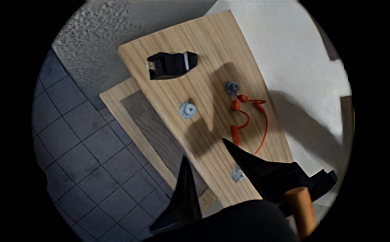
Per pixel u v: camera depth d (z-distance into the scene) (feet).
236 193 1.028
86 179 2.758
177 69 0.732
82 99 2.769
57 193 2.426
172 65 0.720
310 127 1.163
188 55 0.716
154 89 0.736
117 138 3.116
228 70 1.012
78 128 2.722
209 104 0.917
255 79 1.173
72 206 2.563
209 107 0.916
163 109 0.758
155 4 0.690
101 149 2.940
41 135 2.338
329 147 1.113
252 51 1.158
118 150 3.119
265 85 1.247
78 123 2.724
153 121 1.993
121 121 1.852
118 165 3.106
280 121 1.371
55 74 2.482
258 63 1.186
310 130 1.178
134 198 3.251
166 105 0.768
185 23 0.840
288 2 0.745
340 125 0.943
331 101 0.915
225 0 1.032
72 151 2.648
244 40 1.122
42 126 2.354
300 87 1.043
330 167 1.198
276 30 0.924
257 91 1.181
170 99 0.780
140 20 0.761
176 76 0.756
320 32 0.718
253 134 1.138
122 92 1.864
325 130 1.068
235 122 1.035
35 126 2.268
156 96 0.741
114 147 3.078
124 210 3.118
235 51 1.059
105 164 2.969
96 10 0.475
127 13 0.628
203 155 0.884
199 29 0.892
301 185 0.277
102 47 0.784
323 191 0.291
